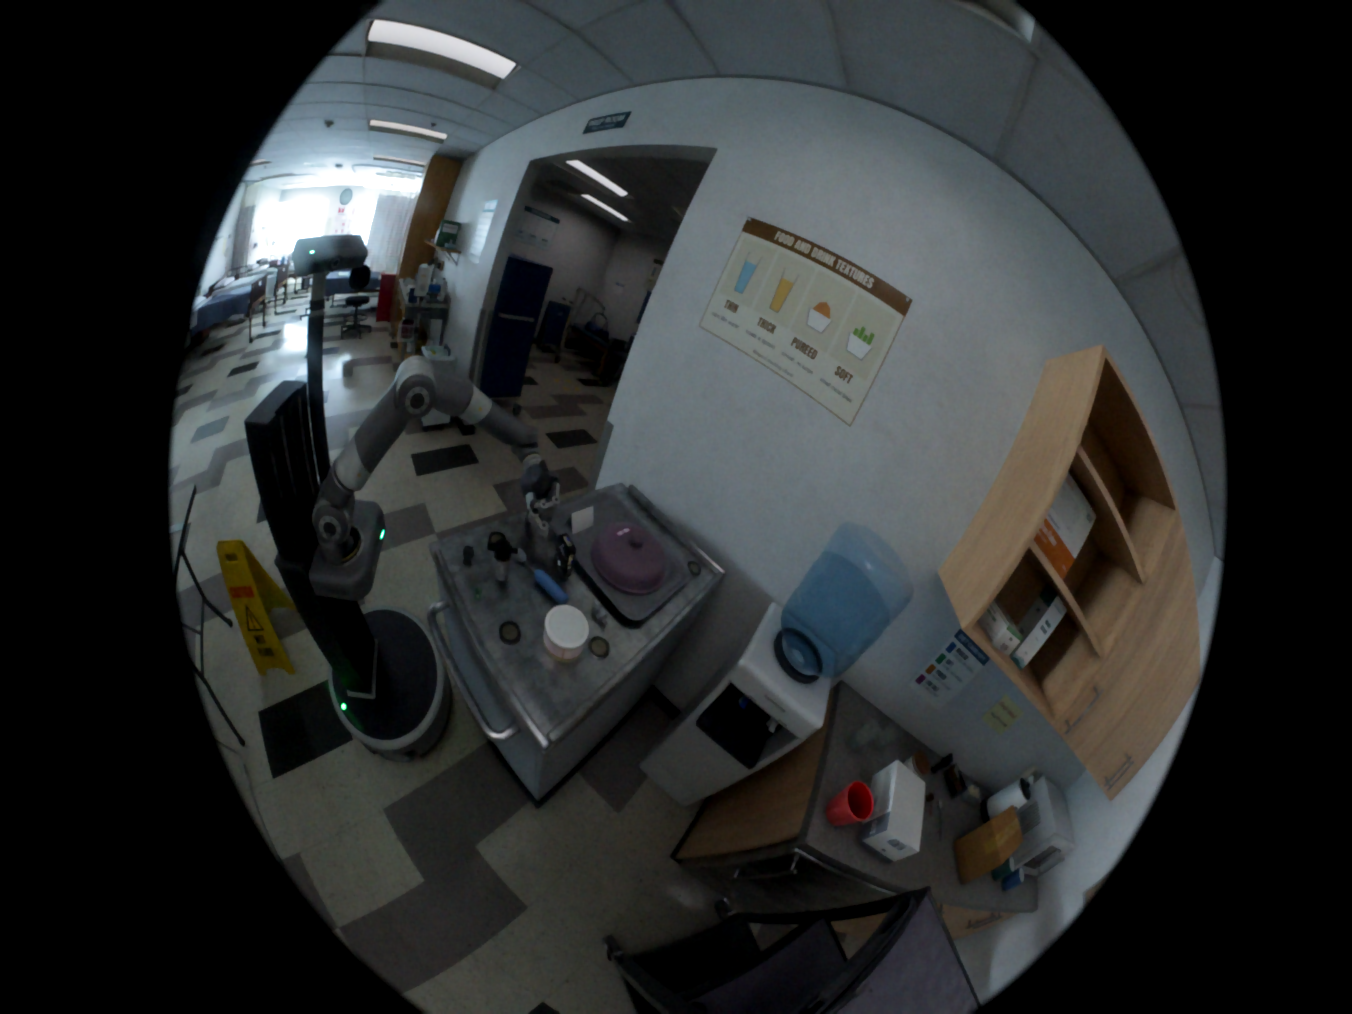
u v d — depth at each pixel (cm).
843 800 49.7
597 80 85.8
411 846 33.5
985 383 60.2
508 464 241.0
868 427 82.1
